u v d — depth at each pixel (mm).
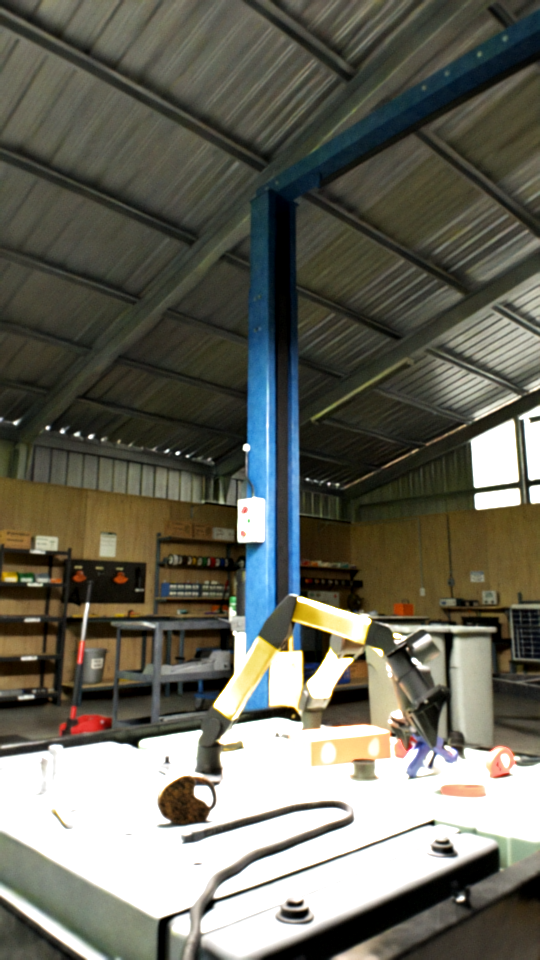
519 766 1704
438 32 4041
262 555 4046
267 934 820
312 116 4848
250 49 4287
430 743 1491
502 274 6859
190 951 763
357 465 10994
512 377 9201
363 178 5464
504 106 5044
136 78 4356
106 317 6469
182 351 7207
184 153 4948
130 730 2145
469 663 3418
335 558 11086
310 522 10803
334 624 1602
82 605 7905
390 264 6511
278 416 4274
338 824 1206
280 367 4357
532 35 3286
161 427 8682
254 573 4074
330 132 4605
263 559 4034
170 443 9148
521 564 9184
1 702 7120
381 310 7180
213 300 6515
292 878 1007
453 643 3439
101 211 5318
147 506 8717
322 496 11503
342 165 4302
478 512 9758
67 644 7712
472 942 808
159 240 5675
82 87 4315
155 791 1470
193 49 4222
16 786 1506
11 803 1369
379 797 1443
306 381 8265
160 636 4314
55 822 1248
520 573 9176
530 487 9429
